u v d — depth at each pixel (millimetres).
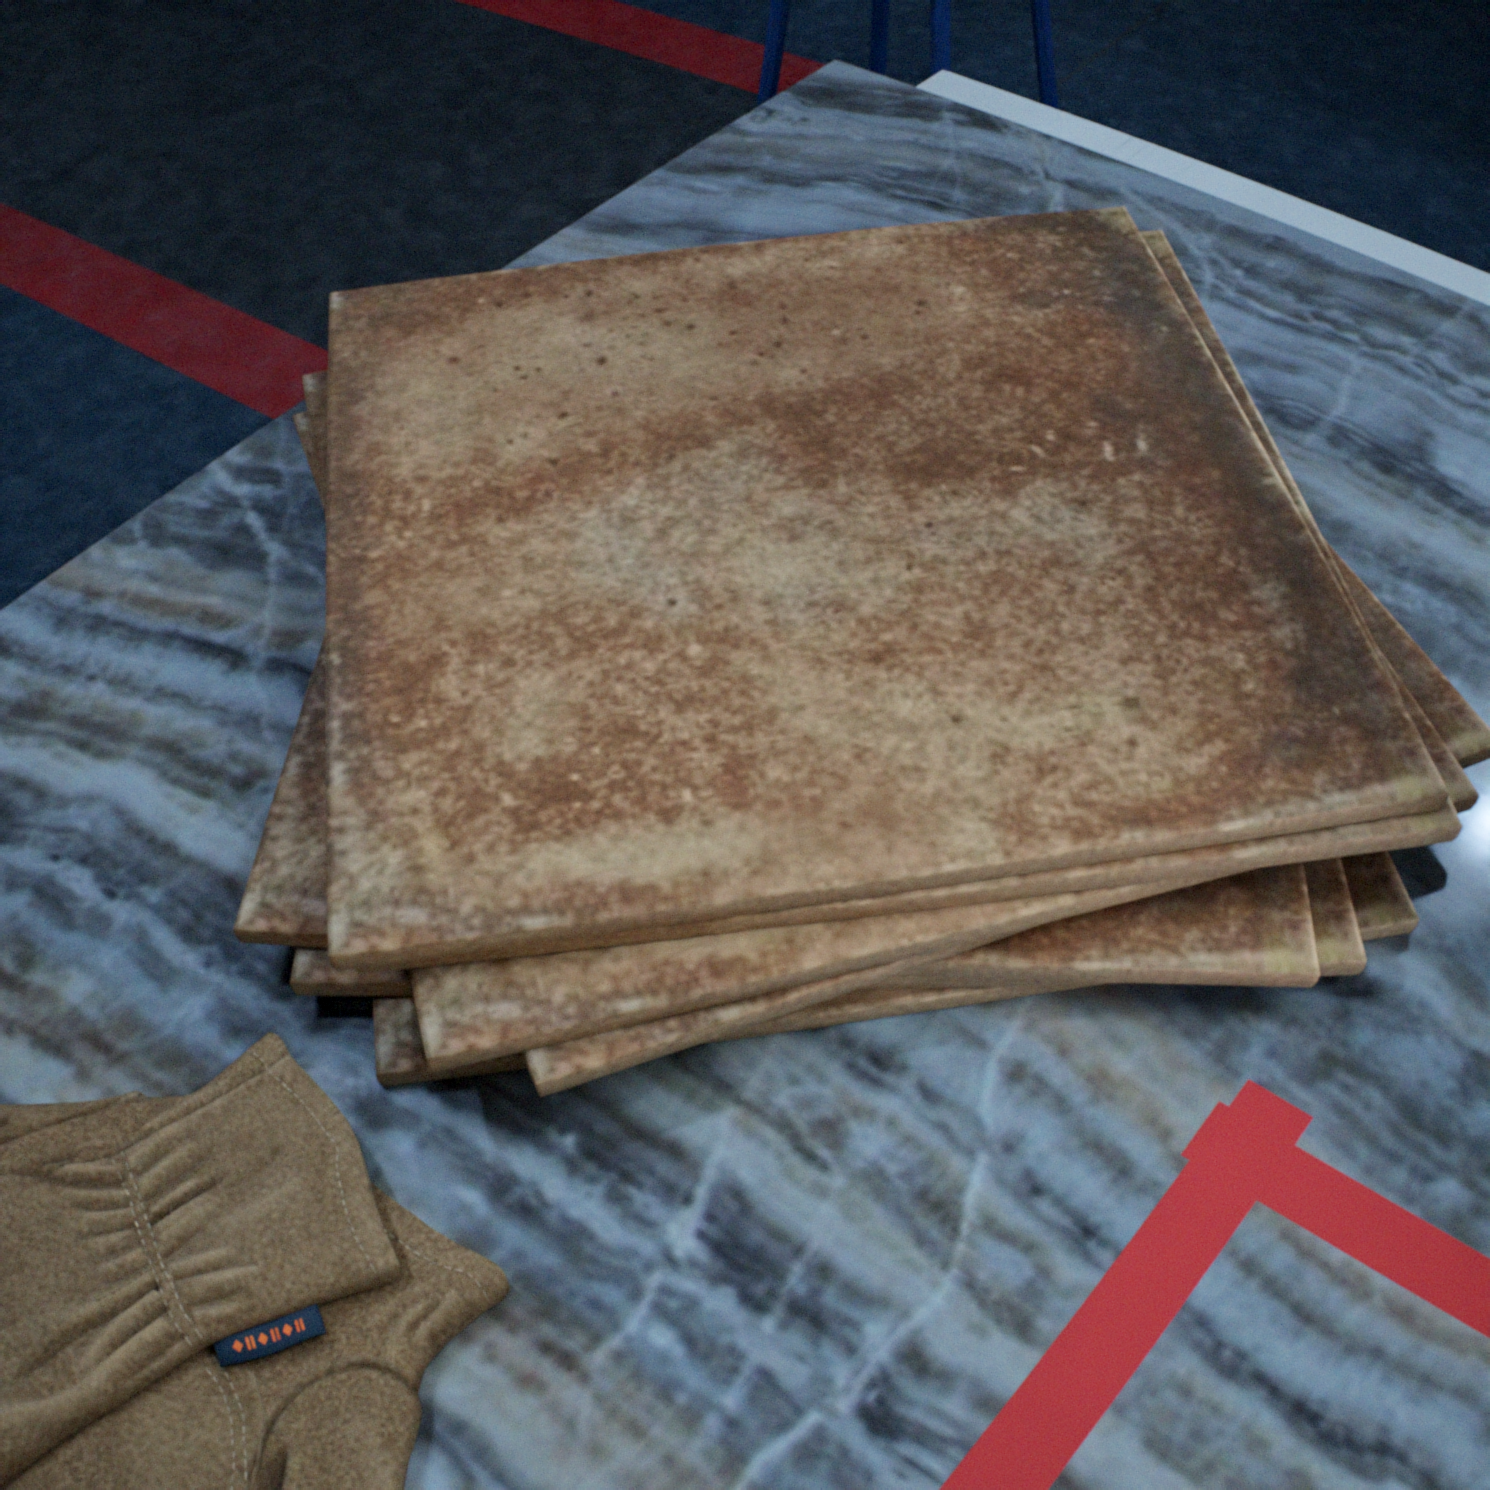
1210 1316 505
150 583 725
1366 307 831
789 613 605
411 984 534
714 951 538
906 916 545
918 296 725
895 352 700
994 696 577
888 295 726
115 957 601
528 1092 563
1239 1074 559
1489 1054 559
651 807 551
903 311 718
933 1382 496
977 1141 547
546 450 666
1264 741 562
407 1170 545
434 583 620
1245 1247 519
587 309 725
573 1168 545
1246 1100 552
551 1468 482
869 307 721
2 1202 516
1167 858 544
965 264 740
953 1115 553
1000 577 614
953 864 533
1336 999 576
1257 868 577
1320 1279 511
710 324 716
